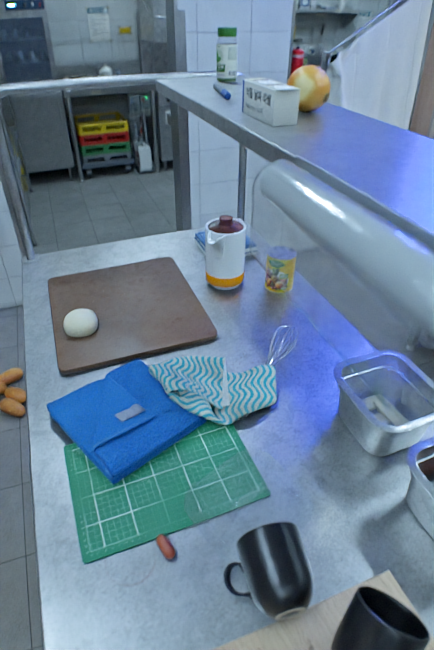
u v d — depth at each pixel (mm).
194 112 900
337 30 5071
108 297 1116
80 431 757
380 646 423
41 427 797
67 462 734
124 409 785
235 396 844
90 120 4703
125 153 4418
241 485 702
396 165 547
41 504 674
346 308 2628
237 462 737
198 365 914
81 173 4339
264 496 686
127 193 4126
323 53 2375
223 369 918
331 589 576
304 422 811
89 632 532
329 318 1072
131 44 4417
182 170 2525
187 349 977
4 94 1030
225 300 1132
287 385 888
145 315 1055
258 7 2163
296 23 4860
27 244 1262
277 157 615
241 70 2318
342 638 454
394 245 353
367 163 551
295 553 535
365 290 2789
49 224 3574
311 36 5010
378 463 738
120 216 3697
